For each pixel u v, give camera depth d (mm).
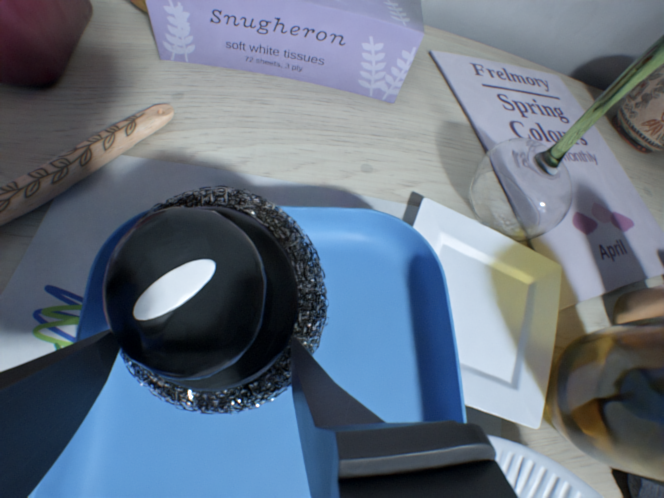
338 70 239
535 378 171
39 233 160
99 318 140
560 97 335
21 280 148
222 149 210
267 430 139
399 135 247
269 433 139
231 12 199
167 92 224
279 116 232
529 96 315
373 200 215
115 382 136
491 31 358
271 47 225
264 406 144
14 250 154
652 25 331
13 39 174
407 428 51
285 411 145
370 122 247
